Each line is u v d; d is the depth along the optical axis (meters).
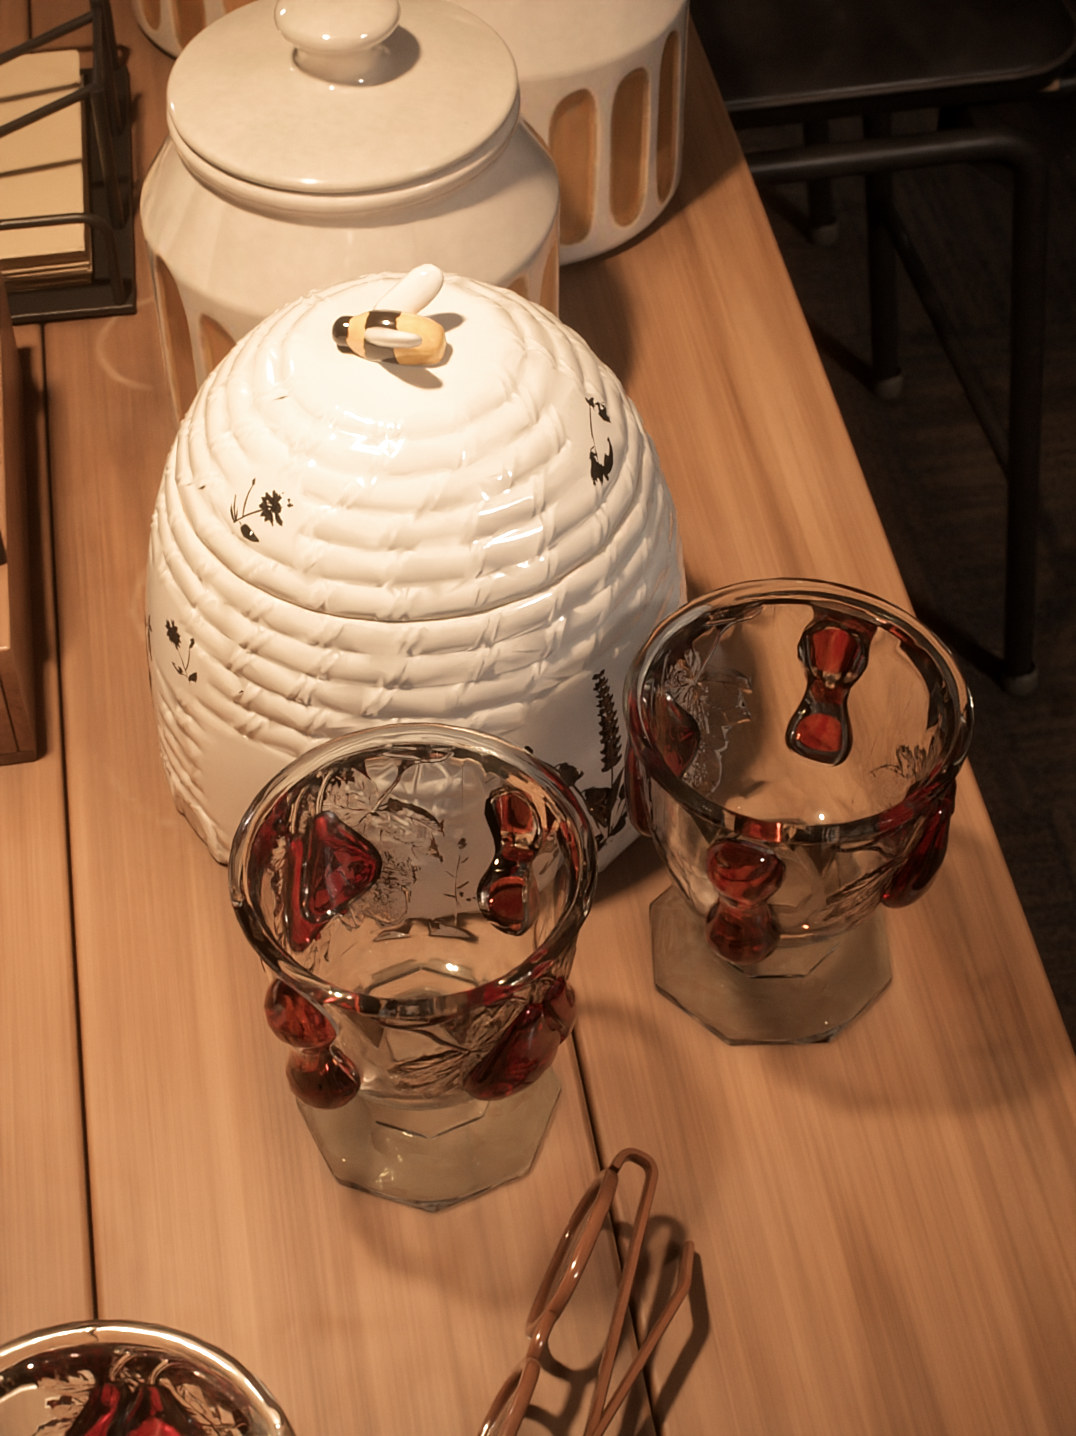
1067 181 2.589
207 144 0.862
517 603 0.746
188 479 0.770
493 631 0.745
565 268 1.057
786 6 1.660
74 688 0.901
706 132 1.121
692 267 1.056
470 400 0.739
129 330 1.033
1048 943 1.940
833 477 0.969
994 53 1.644
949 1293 0.736
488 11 0.964
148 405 1.002
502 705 0.761
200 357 0.916
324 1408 0.714
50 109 1.026
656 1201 0.758
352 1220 0.755
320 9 0.856
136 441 0.988
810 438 0.984
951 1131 0.773
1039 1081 0.785
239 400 0.757
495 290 0.785
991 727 2.088
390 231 0.866
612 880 0.840
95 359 1.021
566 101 0.987
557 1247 0.743
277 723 0.771
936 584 2.200
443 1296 0.738
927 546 2.231
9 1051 0.797
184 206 0.888
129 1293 0.739
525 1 0.963
